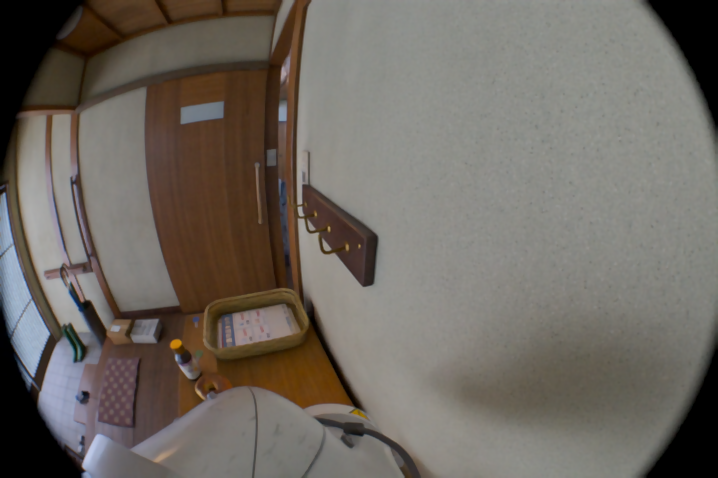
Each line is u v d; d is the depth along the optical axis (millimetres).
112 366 910
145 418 721
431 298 224
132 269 1417
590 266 89
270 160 1736
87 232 1035
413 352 262
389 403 340
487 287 162
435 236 209
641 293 56
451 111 165
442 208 196
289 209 796
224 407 58
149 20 615
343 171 375
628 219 64
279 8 1110
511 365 140
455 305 195
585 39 52
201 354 526
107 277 1268
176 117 1203
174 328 1566
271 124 1630
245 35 1211
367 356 394
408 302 261
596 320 83
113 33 428
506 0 82
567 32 60
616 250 73
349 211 374
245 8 1040
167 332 1500
